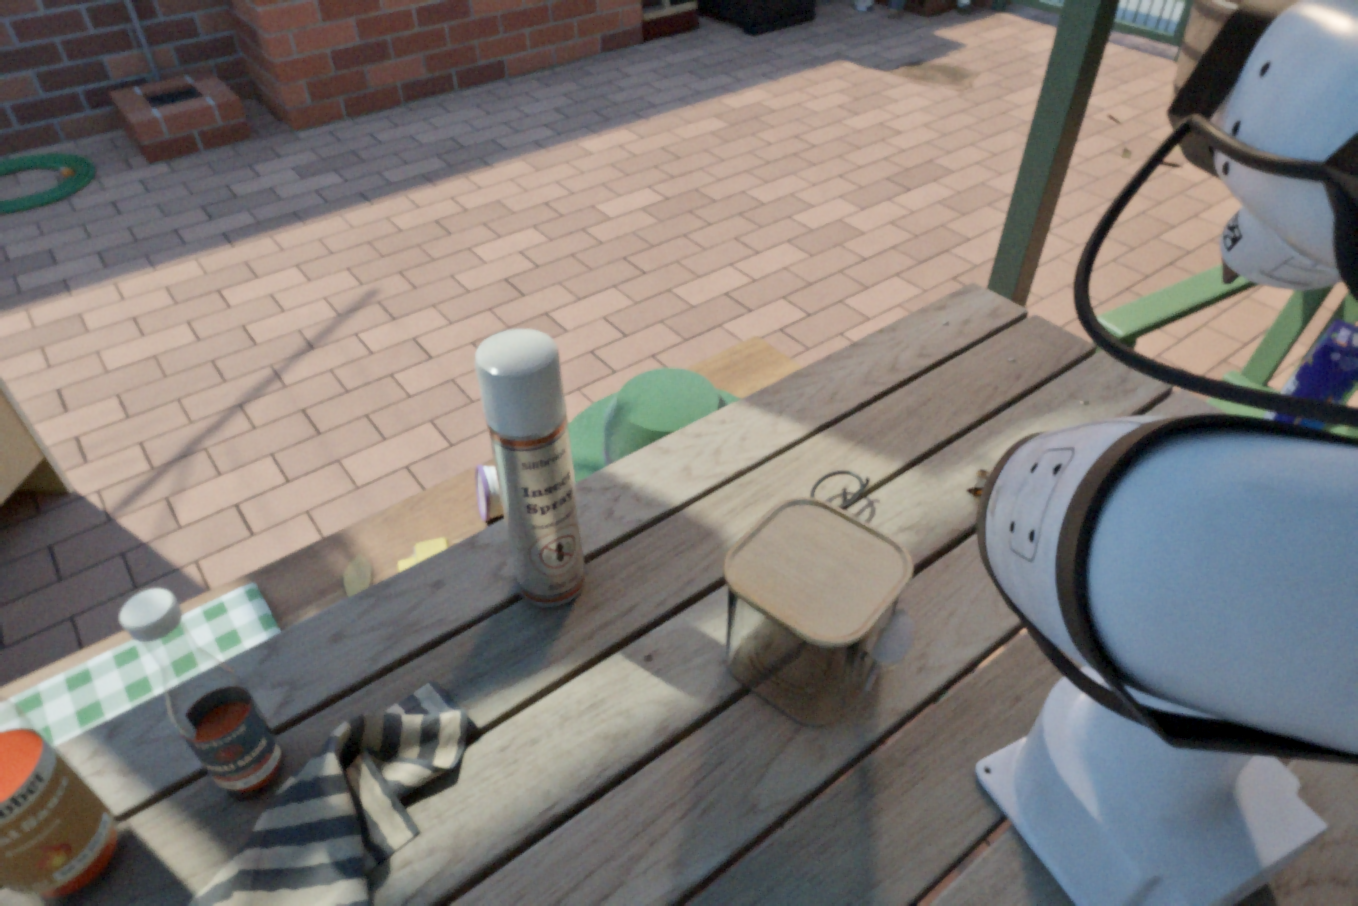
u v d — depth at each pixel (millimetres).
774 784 590
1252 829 489
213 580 1678
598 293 2424
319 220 2754
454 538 1147
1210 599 208
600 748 610
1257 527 206
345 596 1078
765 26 4056
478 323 2320
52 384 2138
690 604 713
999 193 2853
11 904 537
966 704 633
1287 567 202
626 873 547
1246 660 208
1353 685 201
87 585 1671
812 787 588
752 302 2384
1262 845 482
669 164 3037
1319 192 276
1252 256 446
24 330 2313
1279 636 203
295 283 2476
